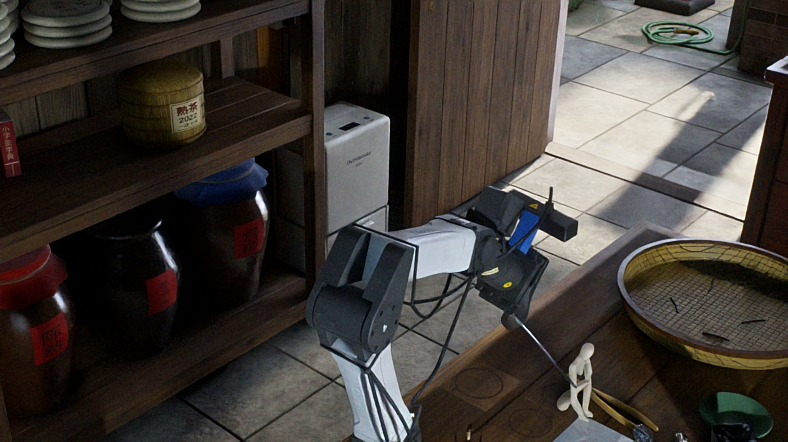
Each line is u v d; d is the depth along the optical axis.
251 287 2.945
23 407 2.471
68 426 2.476
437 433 1.539
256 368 2.874
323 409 2.721
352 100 3.555
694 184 3.961
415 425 1.294
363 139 3.109
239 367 2.876
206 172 2.504
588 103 4.682
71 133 2.583
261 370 2.866
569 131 4.393
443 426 1.553
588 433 1.545
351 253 1.147
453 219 1.339
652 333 1.751
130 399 2.571
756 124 4.501
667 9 5.958
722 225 3.673
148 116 2.451
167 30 2.266
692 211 3.762
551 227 1.441
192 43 2.334
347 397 2.768
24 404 2.465
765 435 1.549
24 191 2.297
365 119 3.153
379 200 3.280
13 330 2.334
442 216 1.341
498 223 1.369
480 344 1.744
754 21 4.977
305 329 3.048
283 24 3.111
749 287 1.910
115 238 2.522
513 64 3.734
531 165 4.086
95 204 2.271
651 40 5.452
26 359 2.375
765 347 1.744
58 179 2.353
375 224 3.315
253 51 3.109
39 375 2.428
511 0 3.577
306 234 2.935
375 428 1.262
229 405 2.728
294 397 2.763
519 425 1.559
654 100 4.729
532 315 1.826
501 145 3.859
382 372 1.208
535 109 3.986
